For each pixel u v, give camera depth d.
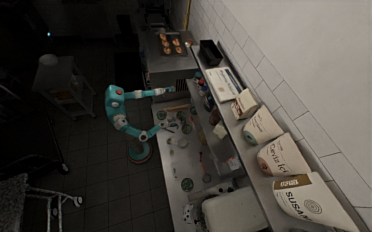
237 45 1.038
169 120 1.707
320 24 0.548
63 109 2.204
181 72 1.542
